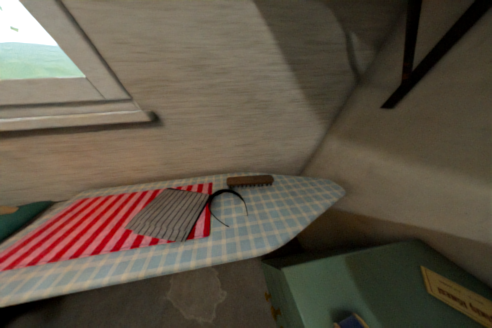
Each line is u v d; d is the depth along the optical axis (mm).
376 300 181
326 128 416
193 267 219
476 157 179
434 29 193
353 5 203
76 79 254
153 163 422
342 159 393
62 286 203
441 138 205
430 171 224
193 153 414
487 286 187
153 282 690
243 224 288
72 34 209
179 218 298
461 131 187
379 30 234
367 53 261
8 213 319
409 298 181
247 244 247
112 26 183
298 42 230
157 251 244
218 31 203
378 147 294
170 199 360
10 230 305
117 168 415
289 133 408
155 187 437
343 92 322
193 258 230
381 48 256
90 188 477
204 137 368
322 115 371
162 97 267
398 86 242
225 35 208
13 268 228
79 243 265
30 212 349
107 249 250
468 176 188
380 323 162
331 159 436
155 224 288
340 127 379
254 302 602
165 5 176
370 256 230
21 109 294
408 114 236
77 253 246
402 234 281
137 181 488
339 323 158
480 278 195
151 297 636
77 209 356
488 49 158
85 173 411
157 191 411
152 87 250
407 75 211
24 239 280
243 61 239
